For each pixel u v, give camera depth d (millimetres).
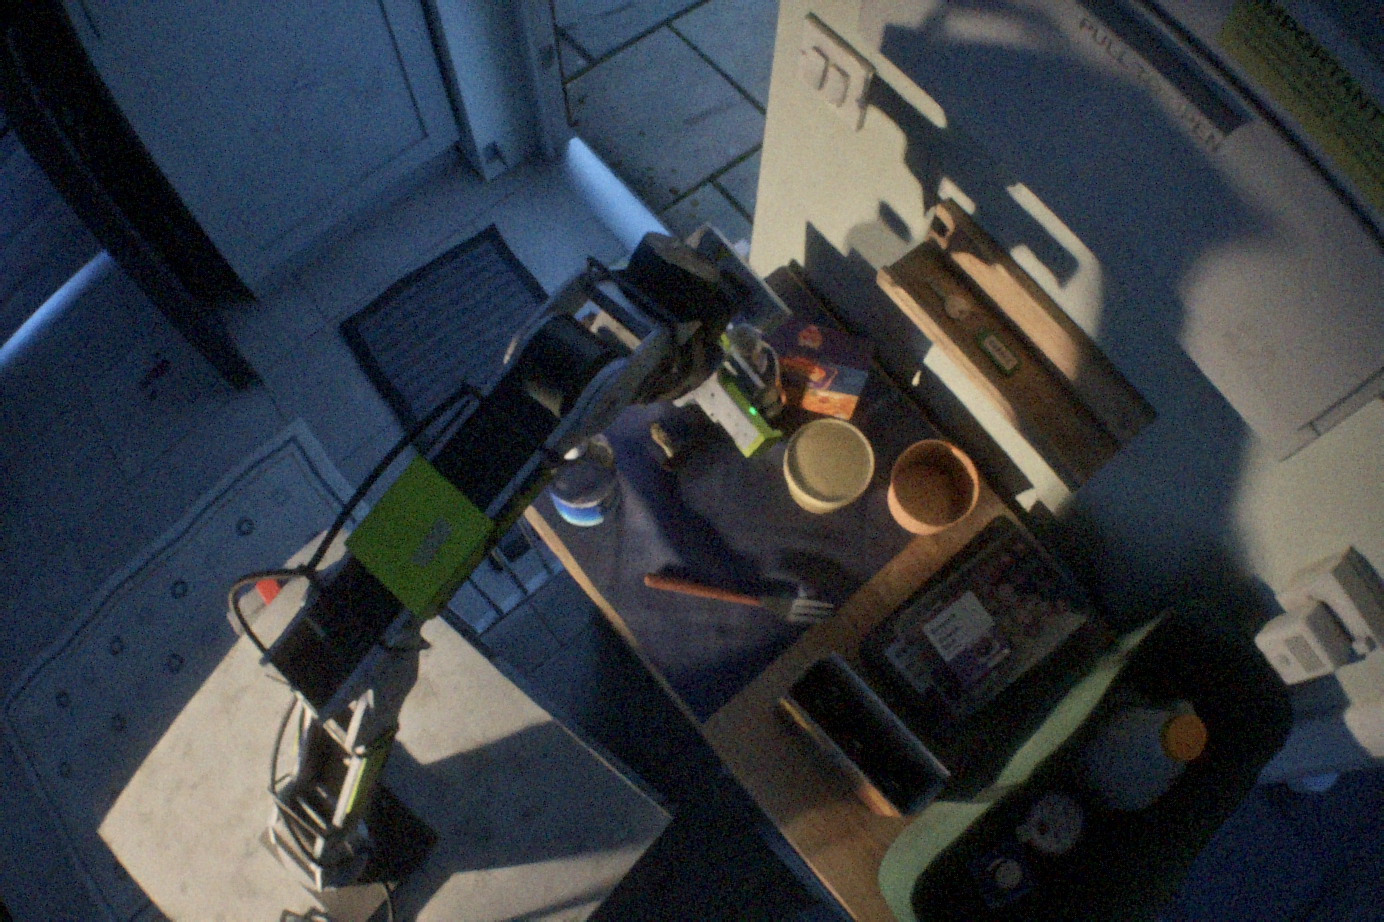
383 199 2182
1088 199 547
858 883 953
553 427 607
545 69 1997
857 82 817
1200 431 740
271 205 1848
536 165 2261
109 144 1827
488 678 979
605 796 946
